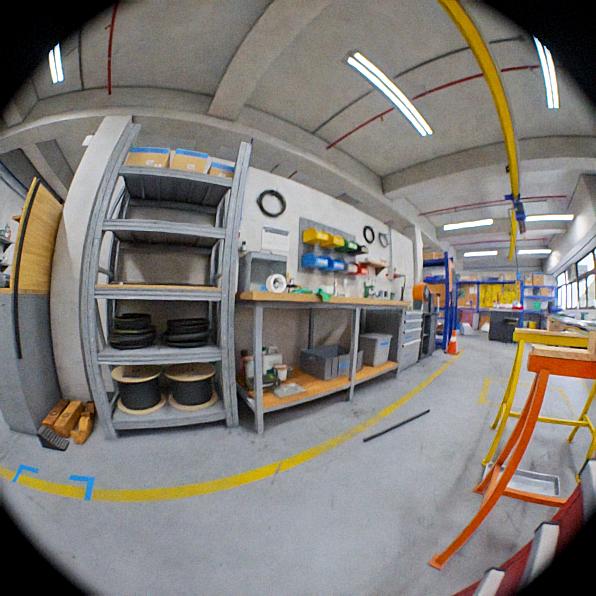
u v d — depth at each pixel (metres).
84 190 0.770
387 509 0.517
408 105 1.019
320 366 1.655
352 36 0.543
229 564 0.259
